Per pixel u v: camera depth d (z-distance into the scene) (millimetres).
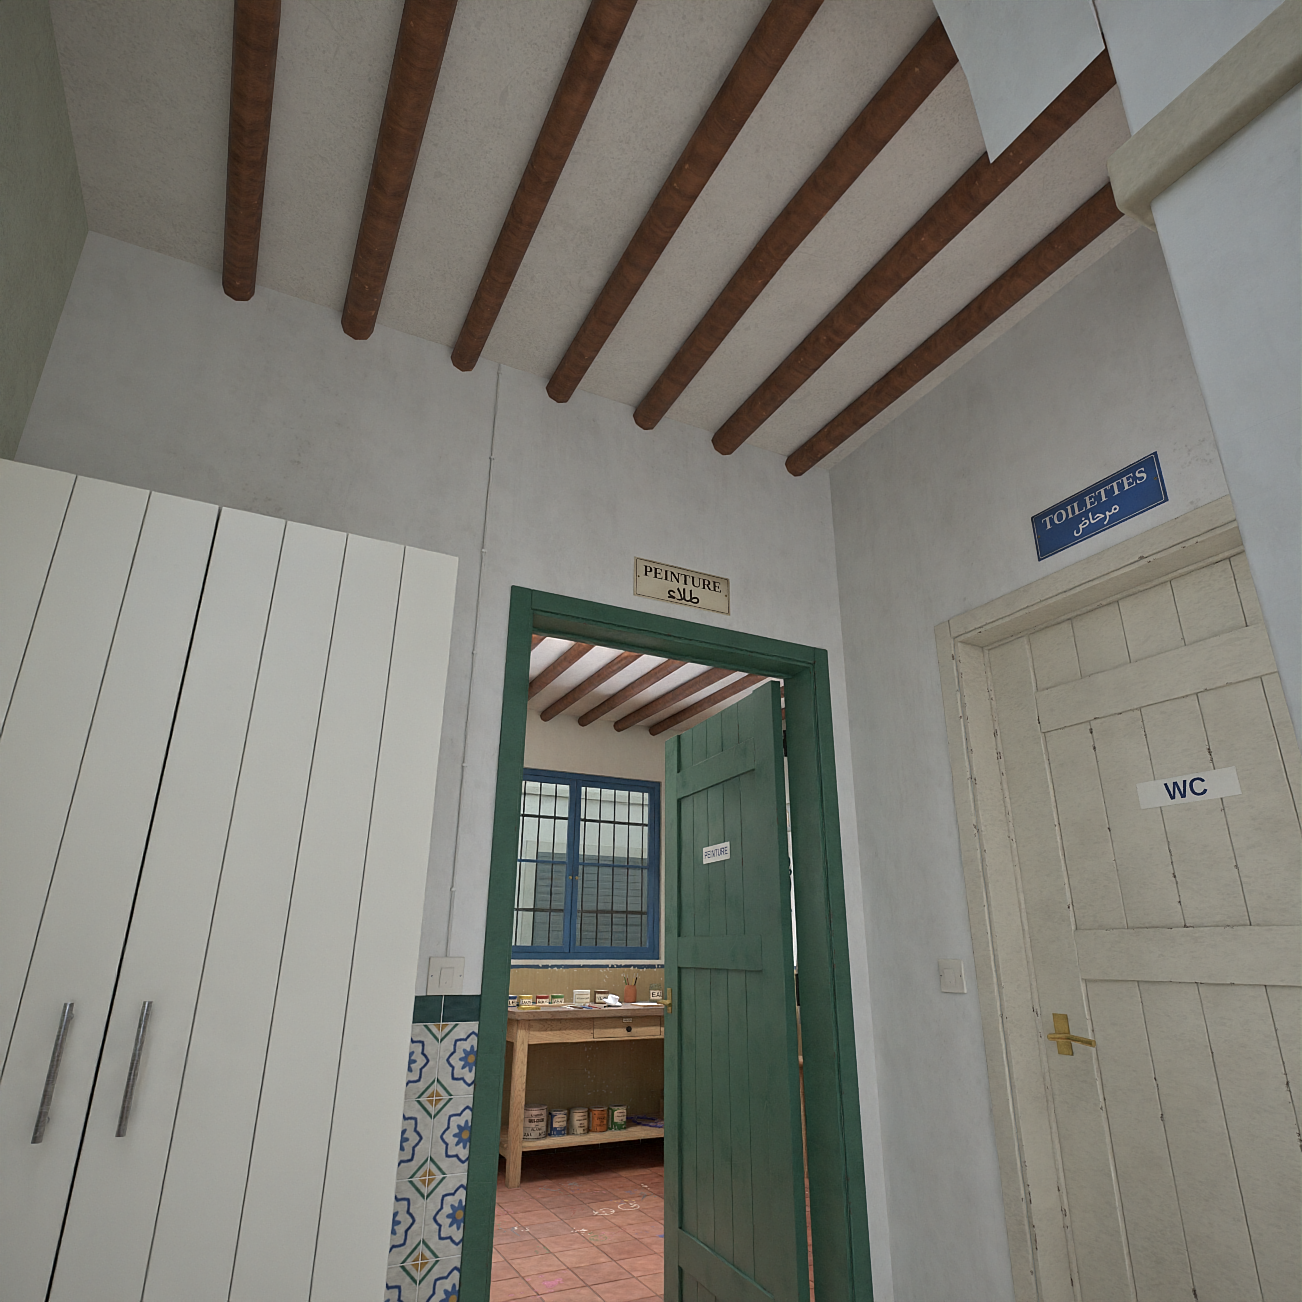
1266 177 678
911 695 2420
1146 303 1932
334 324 2240
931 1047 2142
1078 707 2044
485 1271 1709
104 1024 1150
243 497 1982
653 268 2112
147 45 1598
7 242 1538
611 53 1552
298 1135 1214
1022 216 1956
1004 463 2244
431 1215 1703
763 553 2713
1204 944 1694
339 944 1316
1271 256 664
